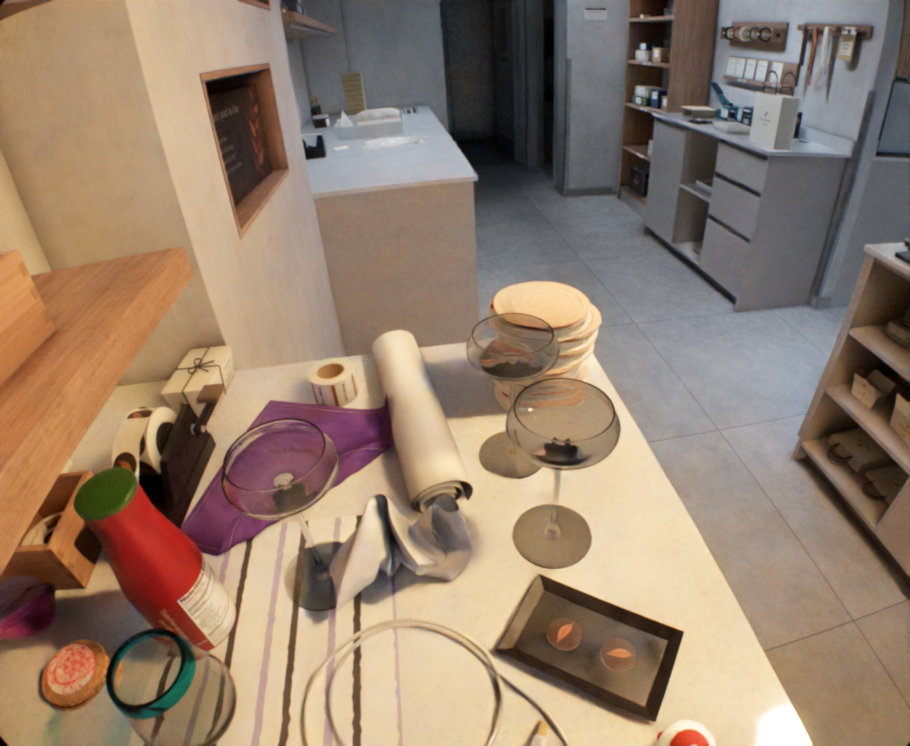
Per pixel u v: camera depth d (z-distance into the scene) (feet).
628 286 10.087
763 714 1.210
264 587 1.685
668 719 1.244
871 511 4.740
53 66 1.818
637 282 10.221
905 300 4.646
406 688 1.385
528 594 1.594
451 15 19.463
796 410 6.670
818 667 3.802
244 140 3.916
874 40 6.330
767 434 6.334
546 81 25.019
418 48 12.477
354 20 11.858
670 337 8.435
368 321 7.184
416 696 1.364
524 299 2.159
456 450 2.066
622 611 1.516
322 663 1.452
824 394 5.281
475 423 2.357
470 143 23.638
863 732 3.264
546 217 13.827
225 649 1.487
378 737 1.258
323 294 6.062
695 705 1.265
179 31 2.283
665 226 11.254
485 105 21.854
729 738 1.173
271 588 1.681
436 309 7.215
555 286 2.246
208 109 2.682
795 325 8.546
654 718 1.228
